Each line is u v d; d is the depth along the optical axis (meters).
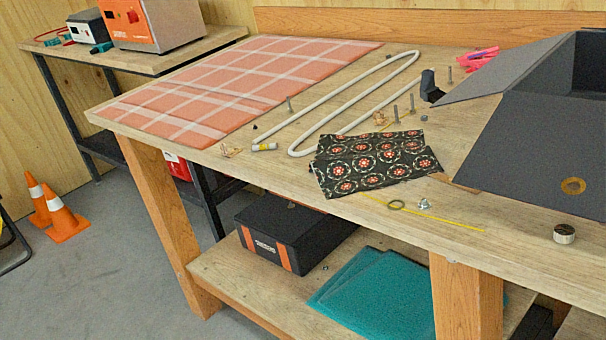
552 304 1.627
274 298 1.549
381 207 0.799
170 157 2.235
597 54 0.938
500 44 1.280
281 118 1.178
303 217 1.644
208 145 1.121
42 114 2.841
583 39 0.941
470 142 0.920
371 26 1.533
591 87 0.974
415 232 0.742
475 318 0.824
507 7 1.250
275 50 1.633
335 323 1.417
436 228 0.729
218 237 2.170
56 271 2.380
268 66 1.504
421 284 1.470
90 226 2.678
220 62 1.641
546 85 0.892
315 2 1.678
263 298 1.558
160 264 2.273
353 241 1.714
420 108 1.082
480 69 0.988
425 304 1.399
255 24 1.947
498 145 0.699
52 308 2.150
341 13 1.588
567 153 0.644
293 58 1.522
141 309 2.038
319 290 1.537
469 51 1.322
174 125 1.249
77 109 2.976
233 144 1.105
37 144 2.858
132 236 2.516
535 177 0.641
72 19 2.209
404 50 1.427
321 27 1.677
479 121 0.982
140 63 1.784
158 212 1.647
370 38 1.558
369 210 0.798
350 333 1.376
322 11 1.639
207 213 2.117
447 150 0.911
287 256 1.593
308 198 0.897
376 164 0.896
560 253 0.640
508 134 0.704
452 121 1.003
